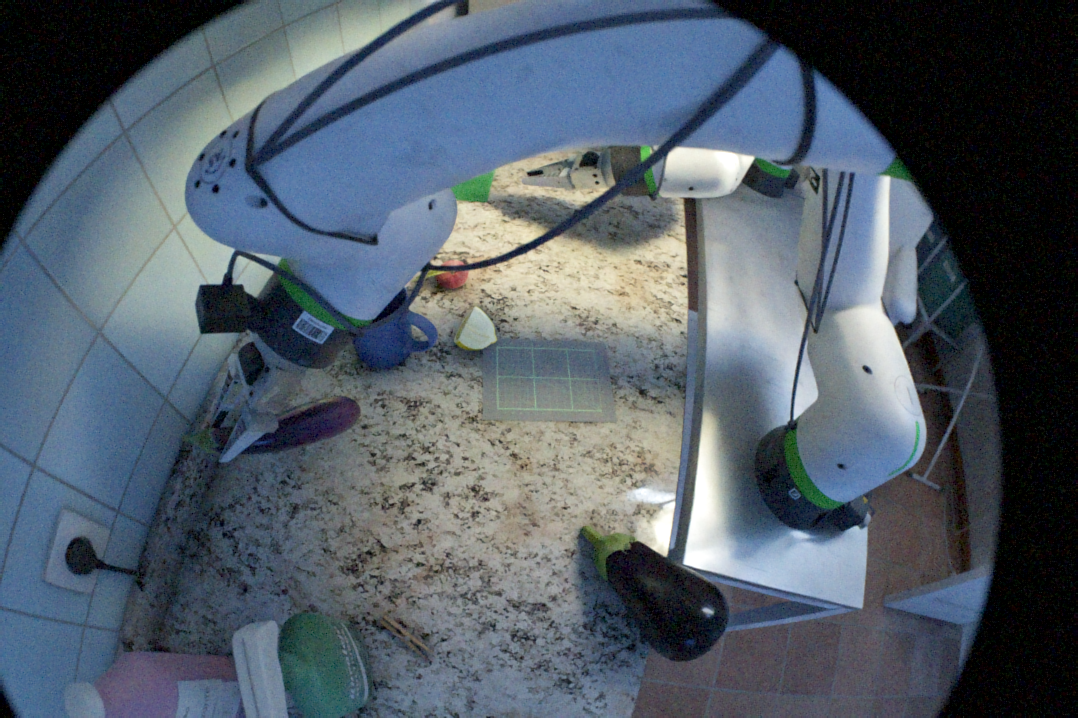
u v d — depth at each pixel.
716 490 0.556
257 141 0.170
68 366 0.310
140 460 0.456
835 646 1.316
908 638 1.289
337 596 0.540
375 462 0.602
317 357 0.385
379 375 0.648
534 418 0.622
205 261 0.469
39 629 0.299
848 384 0.378
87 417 0.354
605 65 0.121
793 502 0.508
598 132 0.158
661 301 0.706
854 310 0.379
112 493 0.415
